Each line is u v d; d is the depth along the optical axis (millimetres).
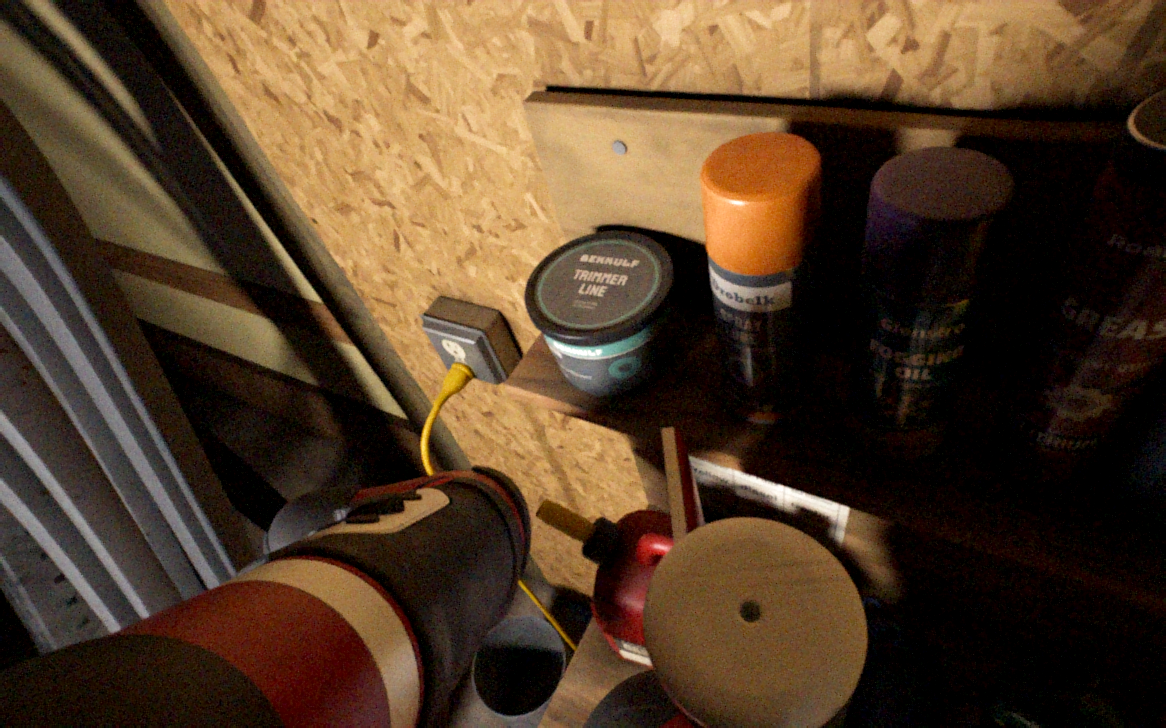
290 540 480
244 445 2468
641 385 526
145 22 735
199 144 1197
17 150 733
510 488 451
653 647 248
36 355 929
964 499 417
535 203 630
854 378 422
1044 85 356
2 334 646
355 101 646
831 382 495
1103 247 283
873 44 381
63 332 850
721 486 811
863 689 717
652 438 508
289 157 782
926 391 386
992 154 364
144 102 1178
